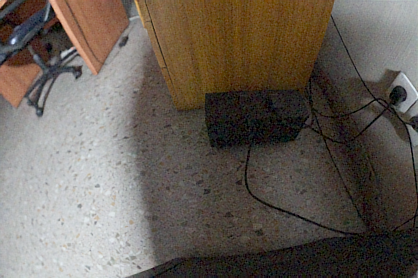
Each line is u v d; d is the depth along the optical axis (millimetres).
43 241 425
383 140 354
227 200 490
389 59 279
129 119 669
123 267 402
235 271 233
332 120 587
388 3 206
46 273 357
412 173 244
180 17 351
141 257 419
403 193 269
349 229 396
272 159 538
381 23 261
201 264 313
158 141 606
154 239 446
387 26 245
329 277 118
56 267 378
